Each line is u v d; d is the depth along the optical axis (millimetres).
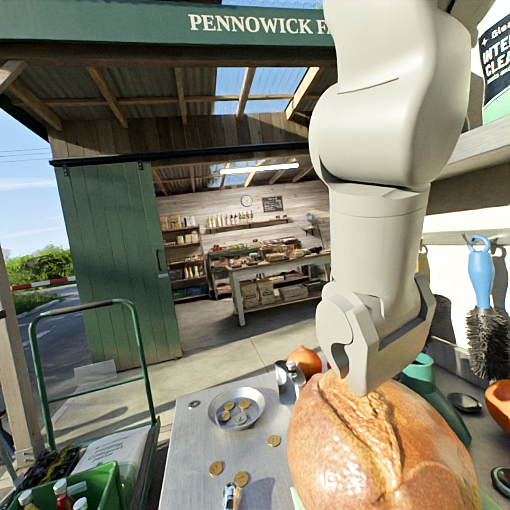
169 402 1930
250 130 2837
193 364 2496
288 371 461
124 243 2504
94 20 1439
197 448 416
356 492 226
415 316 209
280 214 6024
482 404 422
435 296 535
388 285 177
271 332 3028
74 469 1049
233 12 1602
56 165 2396
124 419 1807
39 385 1251
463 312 481
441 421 279
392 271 171
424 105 113
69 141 2458
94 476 832
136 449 1098
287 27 1681
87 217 2424
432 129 120
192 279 5642
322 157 164
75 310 1288
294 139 2952
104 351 2501
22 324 5468
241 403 504
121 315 2522
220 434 439
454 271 485
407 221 153
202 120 2721
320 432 274
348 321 195
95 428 1759
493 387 369
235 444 413
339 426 266
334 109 146
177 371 2399
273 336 2901
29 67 1865
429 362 384
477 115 408
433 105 115
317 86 2609
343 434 258
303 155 3032
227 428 428
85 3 1426
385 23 114
